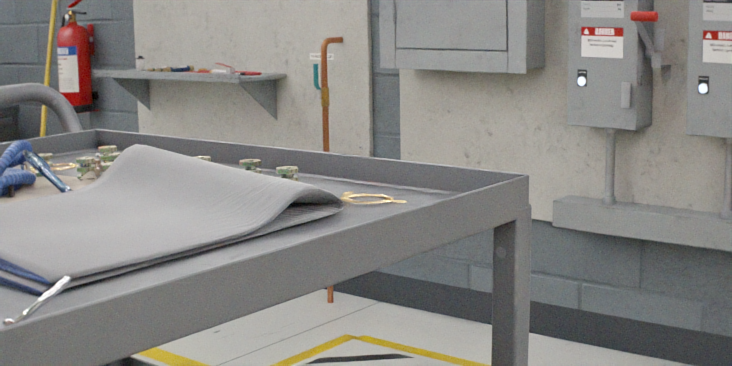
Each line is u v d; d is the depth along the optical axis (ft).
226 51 12.333
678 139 8.897
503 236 3.189
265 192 2.980
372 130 11.166
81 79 13.822
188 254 2.607
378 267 2.595
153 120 13.439
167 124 13.267
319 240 2.393
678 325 9.261
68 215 2.925
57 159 4.326
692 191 8.894
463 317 10.833
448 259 10.847
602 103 8.895
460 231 2.888
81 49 13.753
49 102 4.592
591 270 9.760
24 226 2.765
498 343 3.269
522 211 3.162
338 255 2.456
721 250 8.872
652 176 9.120
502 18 9.335
